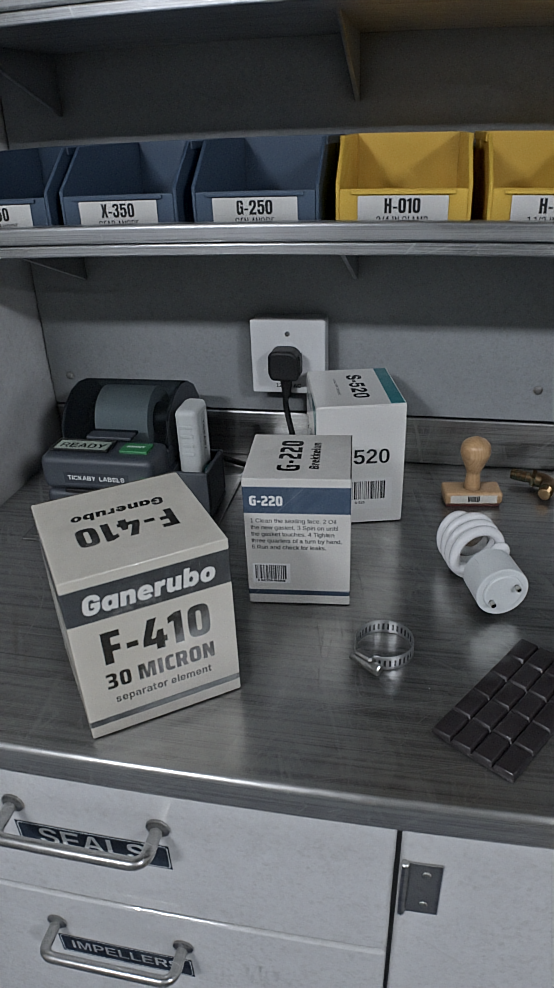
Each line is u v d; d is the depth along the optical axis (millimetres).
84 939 610
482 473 811
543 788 427
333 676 524
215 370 832
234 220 558
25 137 741
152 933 581
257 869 503
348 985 563
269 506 559
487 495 734
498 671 511
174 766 454
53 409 894
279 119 686
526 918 474
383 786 434
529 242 512
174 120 705
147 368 847
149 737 476
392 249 531
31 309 826
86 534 462
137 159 716
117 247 571
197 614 468
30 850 484
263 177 709
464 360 769
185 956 572
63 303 827
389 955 562
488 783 433
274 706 499
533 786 429
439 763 448
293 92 672
